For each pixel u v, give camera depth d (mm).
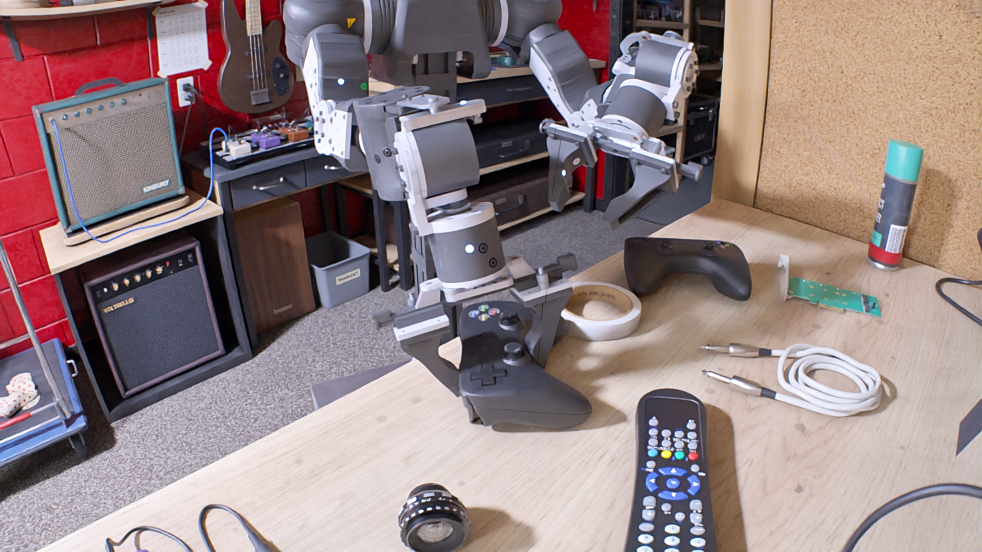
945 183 735
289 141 2017
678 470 393
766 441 446
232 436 1689
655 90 545
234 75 2076
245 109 2163
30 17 1430
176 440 1649
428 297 471
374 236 2876
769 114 931
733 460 430
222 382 1942
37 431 1404
